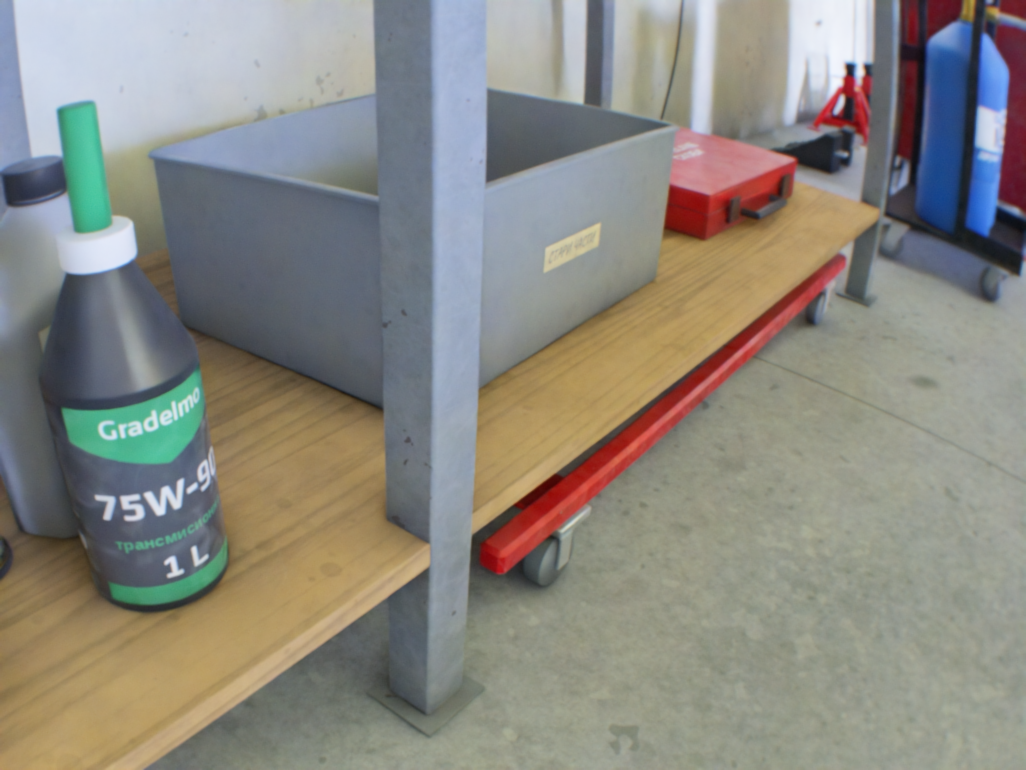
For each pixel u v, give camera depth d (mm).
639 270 818
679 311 800
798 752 584
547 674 666
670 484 860
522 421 643
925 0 1284
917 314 1224
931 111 1213
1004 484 840
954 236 1272
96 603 498
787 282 873
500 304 649
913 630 672
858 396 1001
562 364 714
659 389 704
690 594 730
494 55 1328
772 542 781
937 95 1175
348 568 518
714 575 748
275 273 662
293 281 652
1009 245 1313
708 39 1833
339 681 668
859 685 629
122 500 440
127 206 986
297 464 606
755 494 842
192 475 454
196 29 934
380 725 632
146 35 891
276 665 469
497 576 760
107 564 471
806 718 609
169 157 674
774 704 624
